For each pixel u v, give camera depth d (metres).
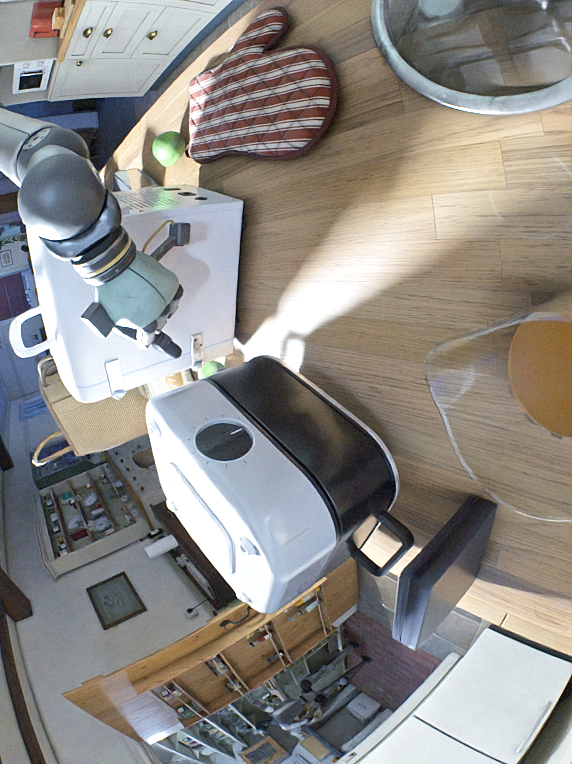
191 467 0.346
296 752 2.711
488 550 0.361
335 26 0.275
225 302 0.552
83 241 0.272
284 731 3.052
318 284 0.444
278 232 0.466
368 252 0.372
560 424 0.210
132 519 3.530
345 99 0.314
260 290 0.538
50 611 2.333
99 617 2.327
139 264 0.313
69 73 1.550
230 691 1.635
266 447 0.347
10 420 6.987
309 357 0.504
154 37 1.452
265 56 0.334
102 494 4.106
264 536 0.282
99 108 3.446
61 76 1.539
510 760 0.664
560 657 1.106
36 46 1.219
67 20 1.018
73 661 1.861
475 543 0.315
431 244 0.313
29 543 3.216
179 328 0.520
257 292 0.546
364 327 0.412
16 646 1.819
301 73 0.310
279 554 0.282
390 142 0.301
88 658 1.918
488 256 0.276
